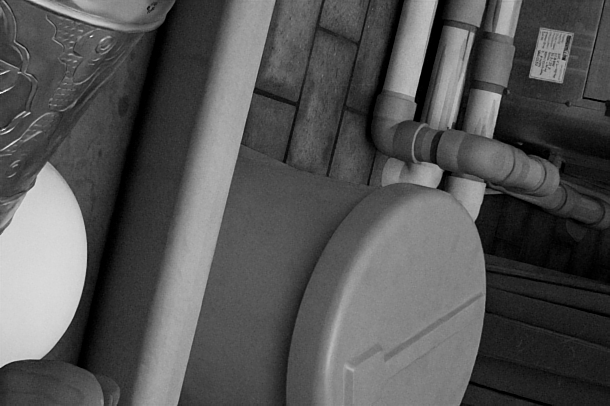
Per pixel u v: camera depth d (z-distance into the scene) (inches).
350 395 66.44
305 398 65.90
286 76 86.10
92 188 26.02
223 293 68.67
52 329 21.42
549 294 91.10
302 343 65.66
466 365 75.65
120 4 16.88
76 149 25.50
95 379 6.40
